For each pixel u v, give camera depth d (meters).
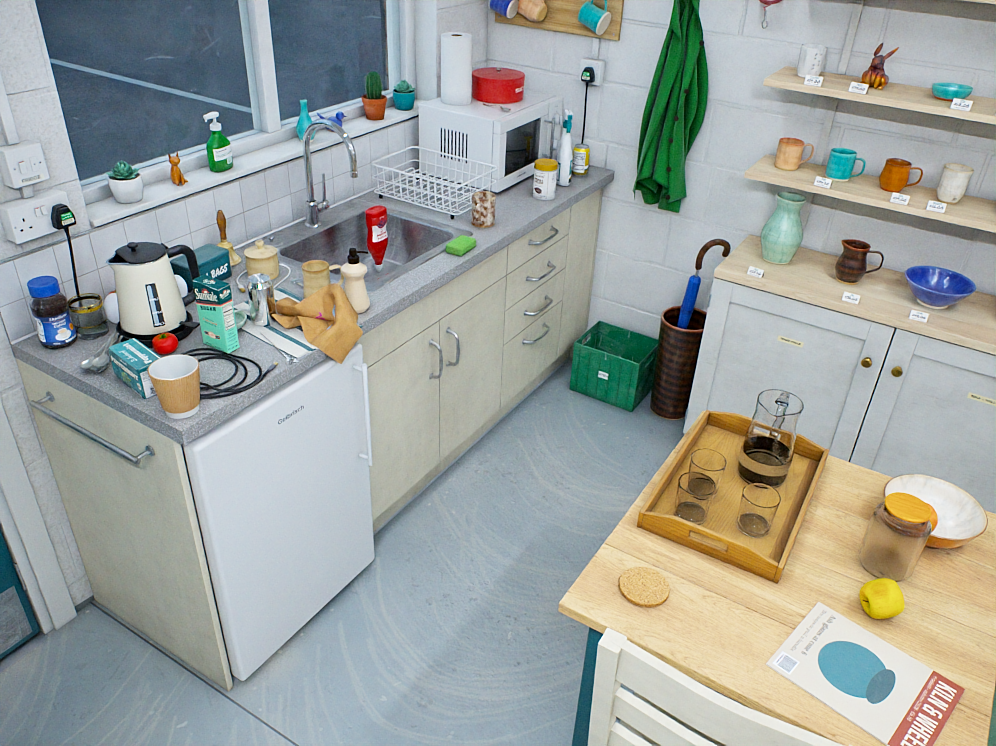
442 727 2.176
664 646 1.519
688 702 1.215
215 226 2.413
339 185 2.818
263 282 2.042
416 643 2.402
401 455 2.629
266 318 2.088
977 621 1.600
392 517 2.839
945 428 2.639
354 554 2.499
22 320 1.996
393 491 2.660
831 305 2.645
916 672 1.488
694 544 1.725
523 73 3.064
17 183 1.845
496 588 2.593
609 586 1.637
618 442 3.262
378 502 2.600
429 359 2.585
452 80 2.930
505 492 2.981
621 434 3.308
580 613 1.578
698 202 3.139
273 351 2.012
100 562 2.322
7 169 1.823
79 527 2.289
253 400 1.889
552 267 3.152
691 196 3.143
